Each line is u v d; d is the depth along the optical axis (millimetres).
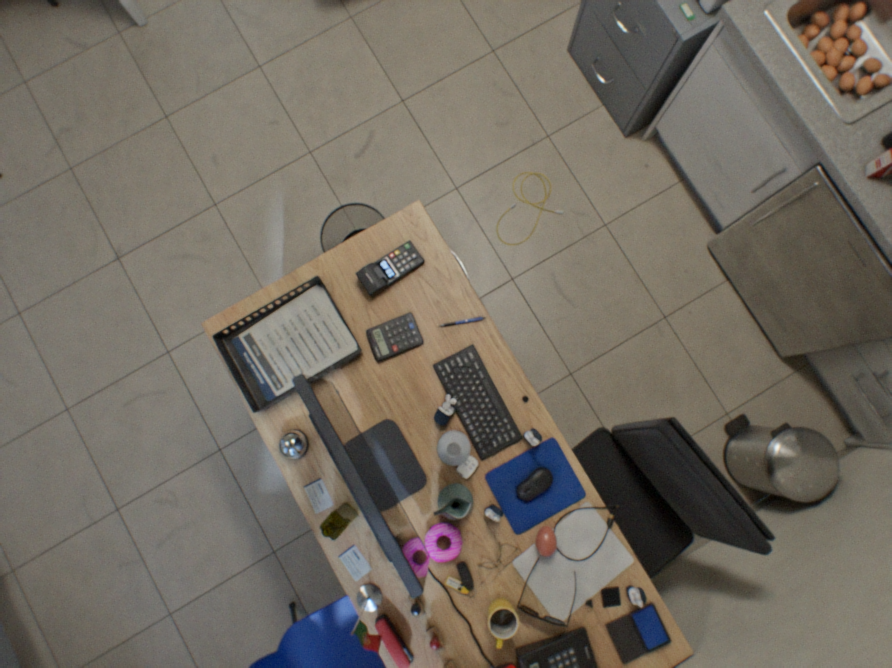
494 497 1785
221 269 2624
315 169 2683
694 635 1834
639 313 2595
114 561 2465
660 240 2637
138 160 2690
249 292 2611
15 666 2255
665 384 2555
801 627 1588
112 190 2672
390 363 1838
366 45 2760
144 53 2757
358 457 1473
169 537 2477
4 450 2525
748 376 2559
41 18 2781
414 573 1347
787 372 2561
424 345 1845
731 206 2356
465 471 1781
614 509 2038
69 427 2536
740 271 2462
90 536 2478
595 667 1703
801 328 2290
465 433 1810
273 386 1822
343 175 2679
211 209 2660
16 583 2455
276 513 2489
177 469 2513
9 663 2239
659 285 2611
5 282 2618
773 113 1897
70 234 2646
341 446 1380
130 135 2705
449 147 2695
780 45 1778
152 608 2441
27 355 2577
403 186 2672
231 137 2703
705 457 1655
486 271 2621
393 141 2699
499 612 1736
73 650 2421
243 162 2688
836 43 1922
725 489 1660
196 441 2528
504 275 2618
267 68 2746
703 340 2579
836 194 1787
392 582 1754
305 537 2476
